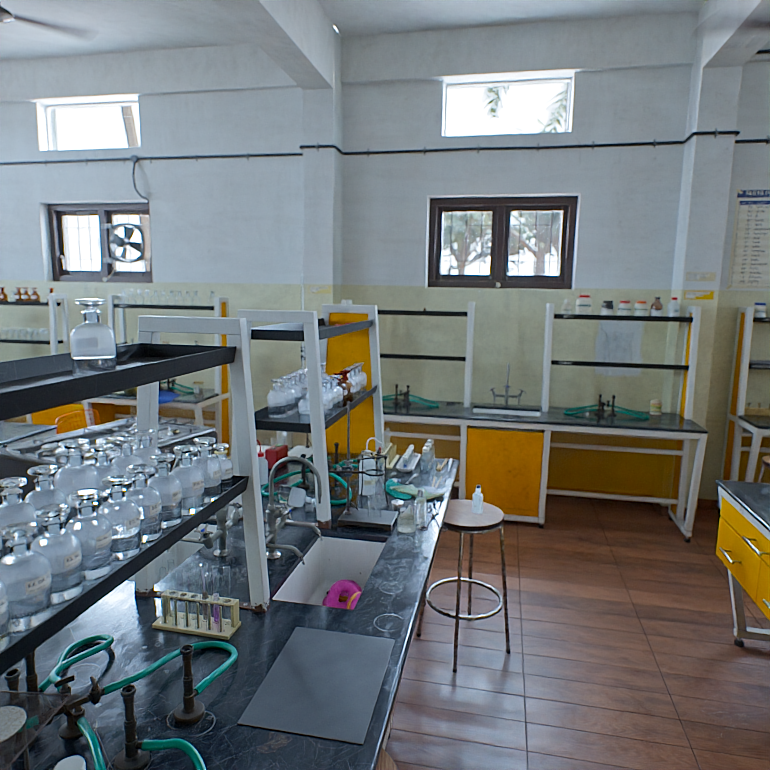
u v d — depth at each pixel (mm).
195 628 1458
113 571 985
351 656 1369
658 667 2641
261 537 1539
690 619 3034
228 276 5122
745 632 2787
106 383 987
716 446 4517
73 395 914
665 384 4468
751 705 2402
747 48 3622
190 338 5284
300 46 3745
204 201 5064
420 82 4562
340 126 4687
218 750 1087
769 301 4296
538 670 2603
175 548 2214
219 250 5103
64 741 1103
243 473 1503
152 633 1451
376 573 1777
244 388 1467
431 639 2822
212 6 4120
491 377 4788
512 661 2664
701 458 3799
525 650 2747
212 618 1503
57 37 4678
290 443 5237
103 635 1408
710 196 4053
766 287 4285
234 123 4909
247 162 4936
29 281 5534
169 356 1491
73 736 1111
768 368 4181
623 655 2721
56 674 1206
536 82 4496
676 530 4179
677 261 4307
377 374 2982
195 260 5162
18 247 5504
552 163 4455
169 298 5267
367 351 2982
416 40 4471
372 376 2988
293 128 4815
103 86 5038
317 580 2061
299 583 1879
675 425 3868
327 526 2102
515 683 2514
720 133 3963
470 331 4314
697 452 3805
